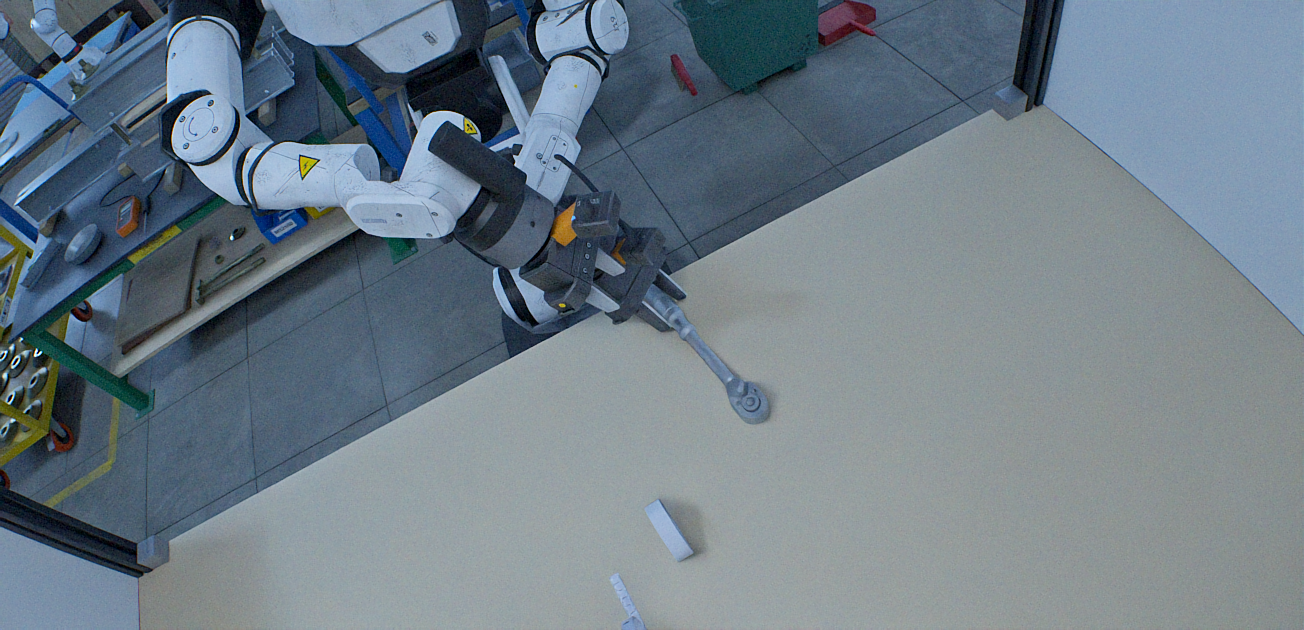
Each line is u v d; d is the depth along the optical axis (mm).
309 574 848
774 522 741
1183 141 736
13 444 2050
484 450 888
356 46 821
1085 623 589
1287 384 641
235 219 2349
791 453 780
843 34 2253
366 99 1715
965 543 670
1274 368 656
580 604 743
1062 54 873
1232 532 584
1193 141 719
